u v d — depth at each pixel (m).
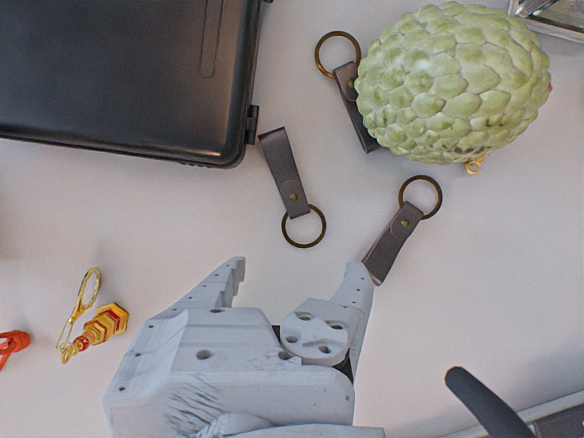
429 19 0.218
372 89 0.241
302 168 0.297
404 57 0.221
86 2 0.235
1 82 0.237
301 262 0.303
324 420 0.108
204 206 0.297
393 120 0.235
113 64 0.239
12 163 0.289
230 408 0.106
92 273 0.298
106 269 0.298
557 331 0.315
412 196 0.302
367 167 0.299
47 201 0.292
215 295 0.159
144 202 0.295
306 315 0.127
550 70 0.298
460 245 0.307
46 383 0.303
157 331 0.128
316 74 0.292
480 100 0.198
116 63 0.239
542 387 0.319
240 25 0.240
